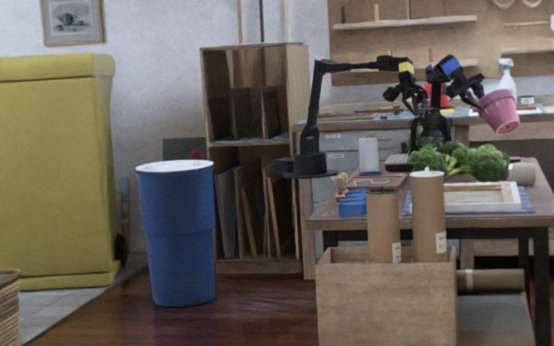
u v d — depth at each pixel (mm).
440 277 2244
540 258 2511
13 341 3313
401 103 5580
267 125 5202
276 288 4920
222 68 5551
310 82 5729
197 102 5903
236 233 5346
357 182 3052
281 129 5603
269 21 5734
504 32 5424
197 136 5933
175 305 4639
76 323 4476
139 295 4947
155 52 5919
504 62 5328
